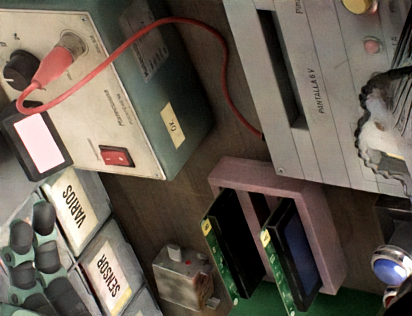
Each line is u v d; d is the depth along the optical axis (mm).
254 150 913
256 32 751
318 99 766
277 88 779
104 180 1051
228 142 922
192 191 994
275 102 789
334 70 740
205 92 894
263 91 787
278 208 883
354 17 700
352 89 743
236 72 860
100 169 898
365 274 953
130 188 1039
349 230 923
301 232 903
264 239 873
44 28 810
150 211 1048
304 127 797
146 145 845
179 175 987
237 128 905
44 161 900
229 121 903
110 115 842
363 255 936
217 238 916
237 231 926
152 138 841
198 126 886
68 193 1014
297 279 907
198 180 978
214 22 834
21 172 997
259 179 900
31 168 900
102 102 836
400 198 846
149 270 1121
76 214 1027
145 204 1044
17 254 583
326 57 735
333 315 957
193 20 814
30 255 588
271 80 776
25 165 898
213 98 894
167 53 844
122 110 830
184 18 809
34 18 807
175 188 1003
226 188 919
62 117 874
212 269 1040
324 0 703
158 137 846
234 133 911
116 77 807
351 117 762
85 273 1099
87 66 815
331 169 808
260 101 796
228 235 916
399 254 815
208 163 955
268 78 776
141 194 1036
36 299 585
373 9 684
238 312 989
